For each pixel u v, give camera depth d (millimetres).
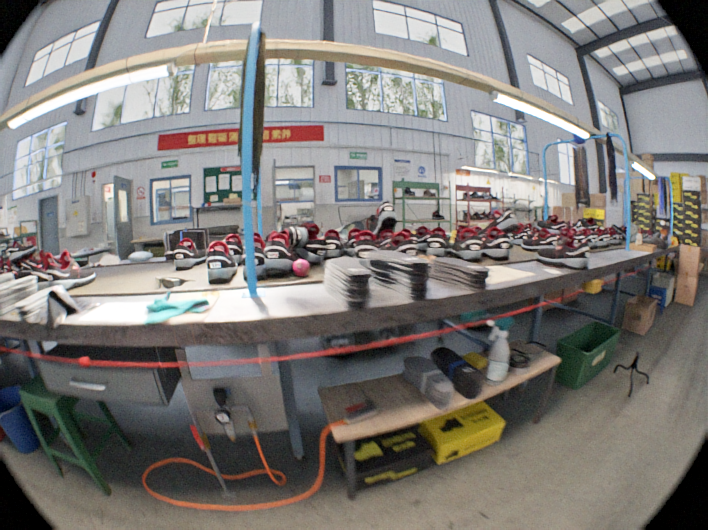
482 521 581
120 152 4526
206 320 593
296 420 928
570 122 1529
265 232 5667
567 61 7710
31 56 2633
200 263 1387
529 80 7114
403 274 749
